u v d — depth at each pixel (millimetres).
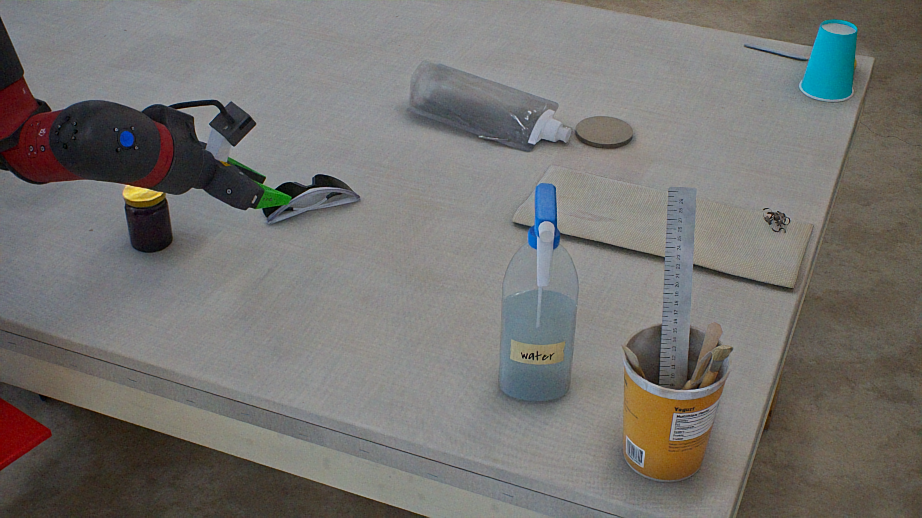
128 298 1635
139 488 2460
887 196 3383
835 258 3142
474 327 1599
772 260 1713
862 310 2970
